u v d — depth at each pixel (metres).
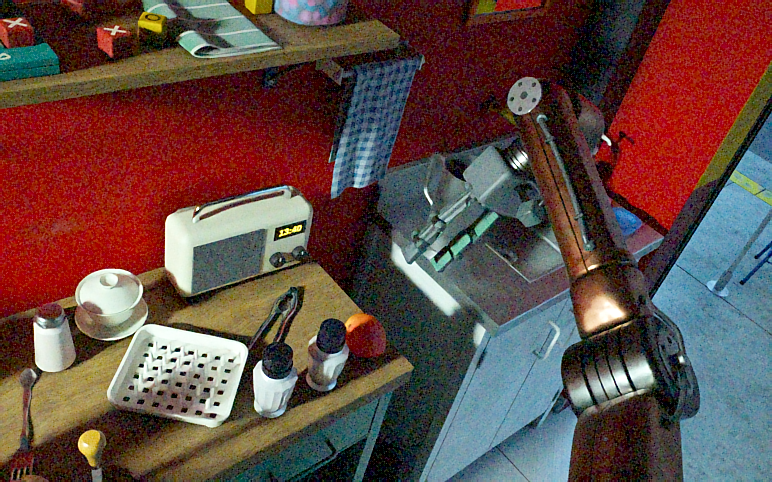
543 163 0.778
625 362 0.623
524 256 1.764
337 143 1.313
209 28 0.879
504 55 1.566
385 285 1.660
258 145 1.244
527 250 1.786
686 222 1.894
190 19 0.883
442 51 1.416
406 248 0.978
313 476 1.502
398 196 1.602
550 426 2.291
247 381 1.119
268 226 1.211
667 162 1.779
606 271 0.697
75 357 1.084
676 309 2.916
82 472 0.946
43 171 1.000
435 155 1.486
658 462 0.542
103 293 1.078
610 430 0.561
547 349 1.784
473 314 1.424
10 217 1.011
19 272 1.080
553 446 2.231
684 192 1.767
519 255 1.763
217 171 1.218
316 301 1.290
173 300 1.216
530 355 1.718
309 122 1.292
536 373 1.856
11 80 0.706
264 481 1.166
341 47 0.946
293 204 1.245
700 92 1.664
